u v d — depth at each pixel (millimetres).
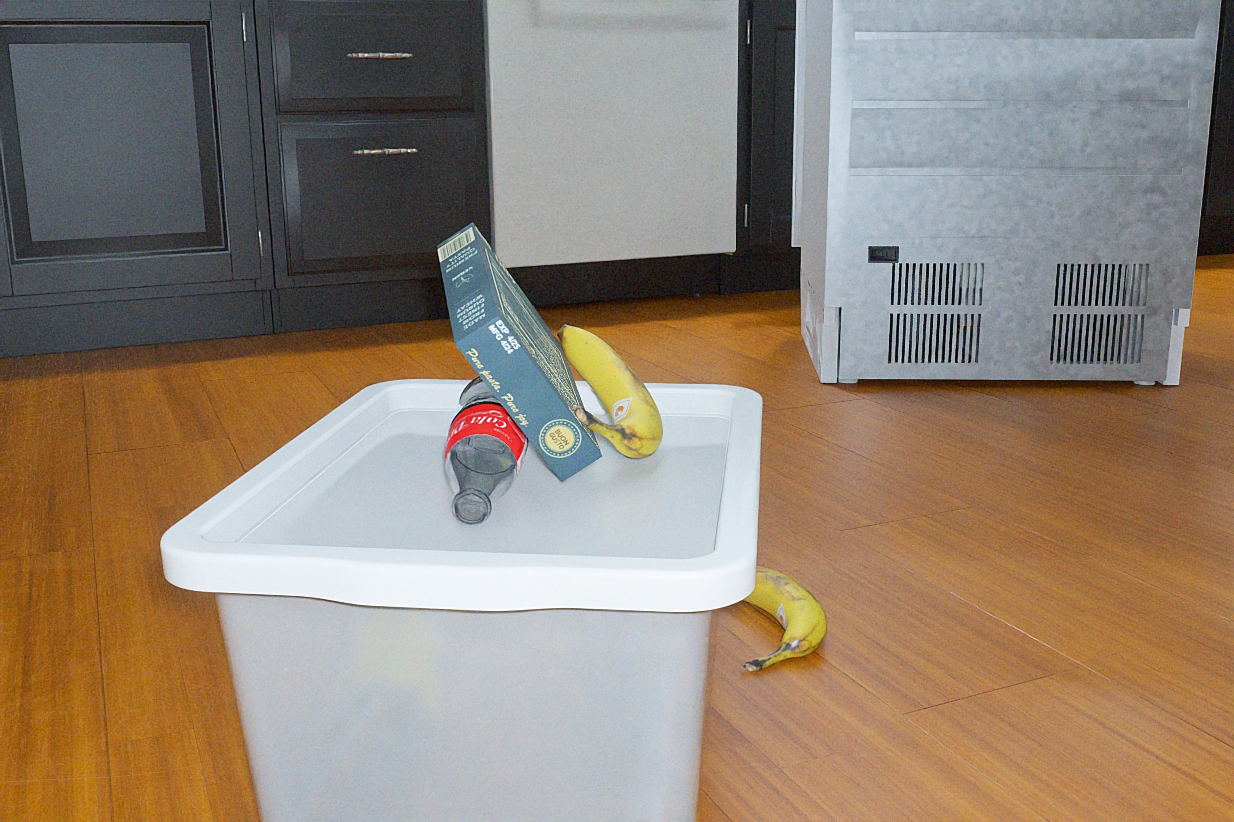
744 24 2752
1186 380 2054
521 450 860
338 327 2603
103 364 2270
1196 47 1857
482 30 2540
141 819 824
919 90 1903
